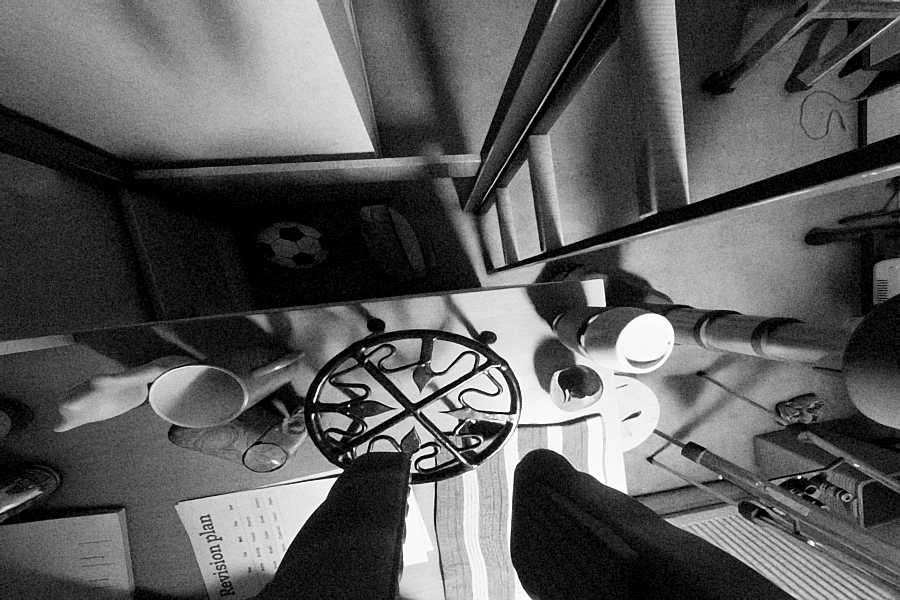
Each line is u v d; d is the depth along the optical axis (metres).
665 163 0.269
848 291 1.293
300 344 0.319
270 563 0.340
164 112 0.479
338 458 0.229
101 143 0.544
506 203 0.771
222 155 0.629
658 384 1.225
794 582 0.849
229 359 0.240
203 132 0.542
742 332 0.530
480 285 1.086
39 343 0.265
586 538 0.054
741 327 0.535
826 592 0.816
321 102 0.493
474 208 1.005
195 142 0.571
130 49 0.362
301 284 1.008
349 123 0.560
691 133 1.124
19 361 0.288
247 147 0.607
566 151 1.072
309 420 0.223
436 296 0.332
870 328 0.336
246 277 0.971
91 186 0.562
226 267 0.890
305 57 0.400
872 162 0.143
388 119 0.986
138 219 0.596
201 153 0.613
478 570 0.372
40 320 0.452
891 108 1.109
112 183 0.561
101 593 0.315
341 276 1.021
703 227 1.173
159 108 0.469
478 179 0.736
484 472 0.358
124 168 0.566
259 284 0.991
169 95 0.444
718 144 1.142
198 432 0.244
